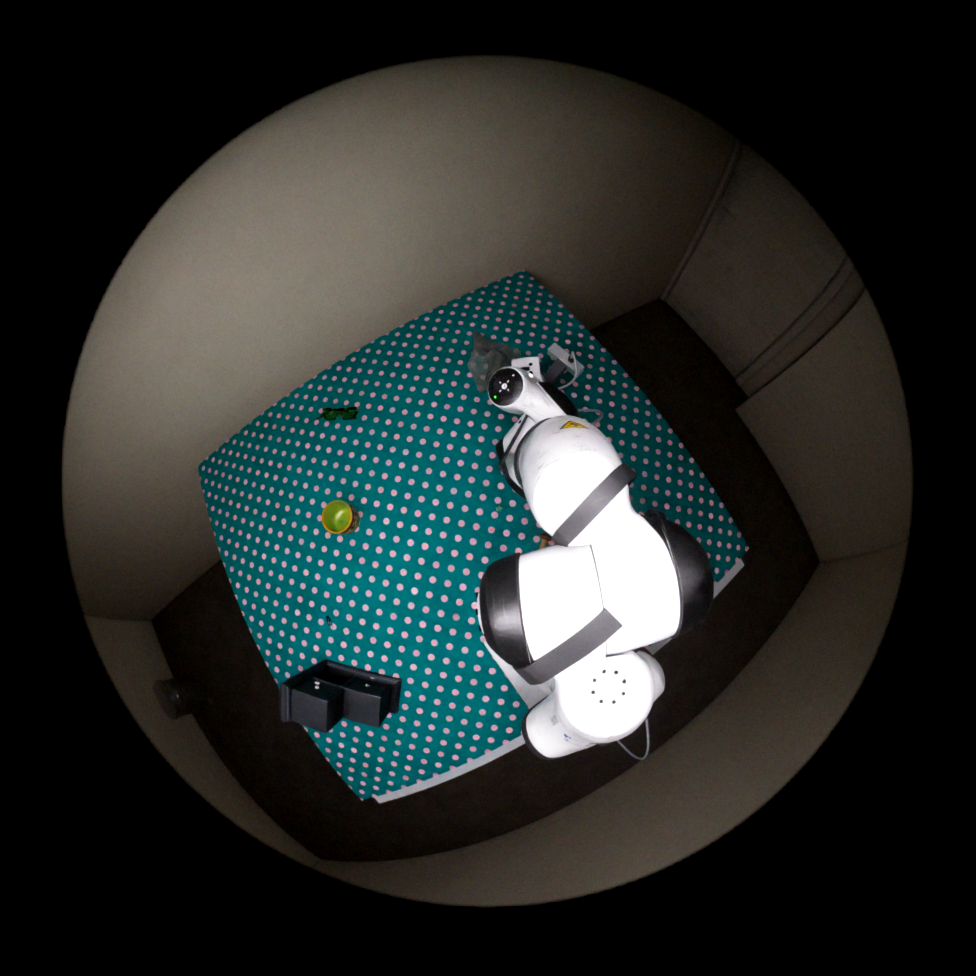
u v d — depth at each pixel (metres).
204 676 1.495
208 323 0.640
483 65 0.300
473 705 0.755
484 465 0.924
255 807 1.128
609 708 0.224
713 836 0.422
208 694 1.430
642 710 0.222
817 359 1.127
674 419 1.933
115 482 0.696
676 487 0.901
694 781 0.944
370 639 0.802
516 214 0.941
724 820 0.502
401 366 1.014
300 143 0.372
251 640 1.591
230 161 0.279
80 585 0.617
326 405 0.983
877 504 0.971
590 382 0.991
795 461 1.618
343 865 0.982
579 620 0.232
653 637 0.231
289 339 0.896
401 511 0.892
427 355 1.023
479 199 0.816
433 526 0.881
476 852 1.123
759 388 1.840
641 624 0.224
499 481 0.911
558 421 0.351
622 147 0.755
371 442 0.946
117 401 0.530
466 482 0.912
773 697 1.063
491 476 0.915
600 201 1.028
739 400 1.978
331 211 0.612
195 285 0.517
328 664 0.764
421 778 0.689
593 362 1.011
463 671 0.780
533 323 1.054
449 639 0.803
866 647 0.602
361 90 0.288
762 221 1.019
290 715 0.553
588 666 0.248
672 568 0.230
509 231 1.005
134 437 0.676
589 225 1.149
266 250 0.592
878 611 0.669
